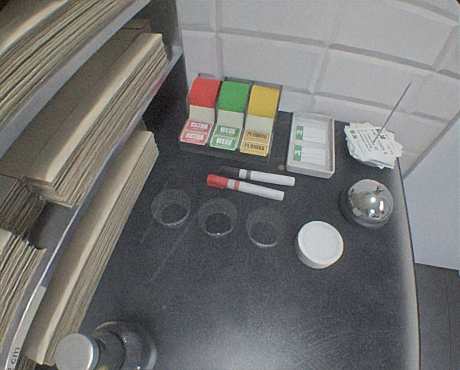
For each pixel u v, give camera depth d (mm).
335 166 470
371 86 457
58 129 265
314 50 428
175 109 546
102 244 341
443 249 1113
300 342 315
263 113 452
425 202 862
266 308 337
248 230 398
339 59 431
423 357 1045
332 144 475
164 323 324
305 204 425
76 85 308
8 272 203
